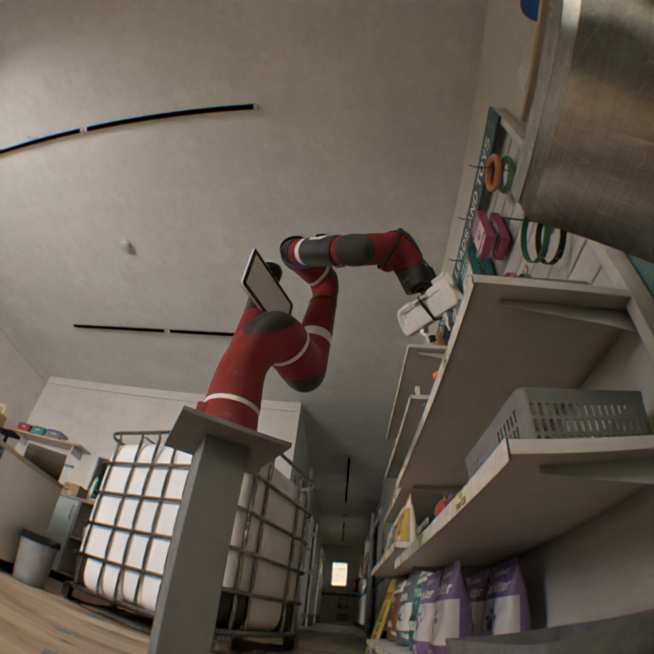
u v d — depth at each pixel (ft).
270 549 6.608
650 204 1.189
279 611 6.378
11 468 6.044
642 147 1.094
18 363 13.587
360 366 12.428
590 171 1.342
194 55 5.769
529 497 1.858
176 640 1.735
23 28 4.855
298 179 7.693
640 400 1.758
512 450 1.438
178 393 14.981
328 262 3.466
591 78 1.100
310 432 16.451
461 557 3.437
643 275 2.122
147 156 7.435
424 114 6.337
